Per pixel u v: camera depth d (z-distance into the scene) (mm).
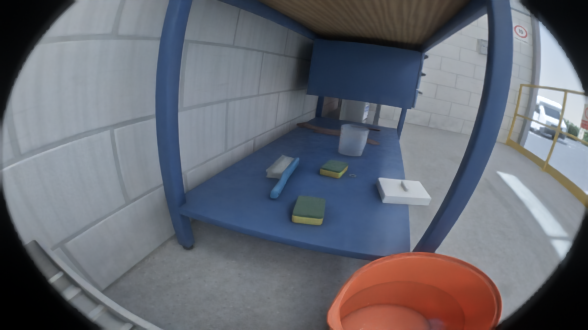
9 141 201
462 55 2458
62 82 277
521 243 695
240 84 868
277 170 777
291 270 624
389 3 506
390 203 685
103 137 410
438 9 455
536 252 614
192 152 724
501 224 855
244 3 555
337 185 777
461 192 362
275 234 517
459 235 798
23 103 212
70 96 306
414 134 2433
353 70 1205
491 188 1244
